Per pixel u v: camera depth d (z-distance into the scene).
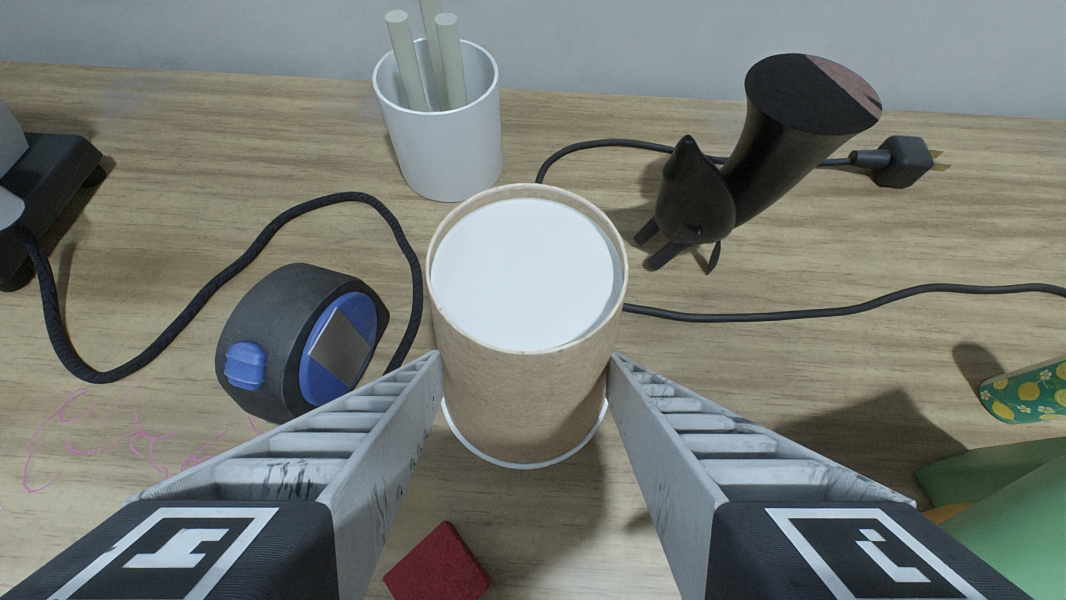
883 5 0.289
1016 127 0.332
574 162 0.304
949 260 0.269
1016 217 0.287
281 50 0.342
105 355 0.227
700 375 0.229
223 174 0.291
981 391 0.225
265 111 0.323
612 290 0.131
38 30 0.339
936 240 0.276
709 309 0.248
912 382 0.229
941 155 0.315
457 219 0.139
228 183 0.287
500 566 0.185
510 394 0.134
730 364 0.232
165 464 0.202
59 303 0.242
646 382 0.131
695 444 0.089
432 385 0.140
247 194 0.283
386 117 0.239
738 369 0.231
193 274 0.253
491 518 0.194
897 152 0.282
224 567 0.054
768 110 0.177
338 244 0.265
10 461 0.201
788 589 0.052
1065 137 0.327
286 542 0.059
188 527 0.061
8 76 0.337
